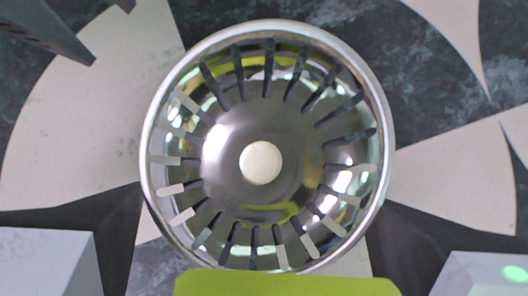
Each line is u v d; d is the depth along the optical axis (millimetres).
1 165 266
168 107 131
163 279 252
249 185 137
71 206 110
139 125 258
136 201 135
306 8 252
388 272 119
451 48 242
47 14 112
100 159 259
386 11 247
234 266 140
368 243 136
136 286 253
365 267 240
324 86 248
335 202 134
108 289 106
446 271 90
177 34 259
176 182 139
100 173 259
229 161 136
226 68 127
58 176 262
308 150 132
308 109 131
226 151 135
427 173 240
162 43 259
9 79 268
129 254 129
